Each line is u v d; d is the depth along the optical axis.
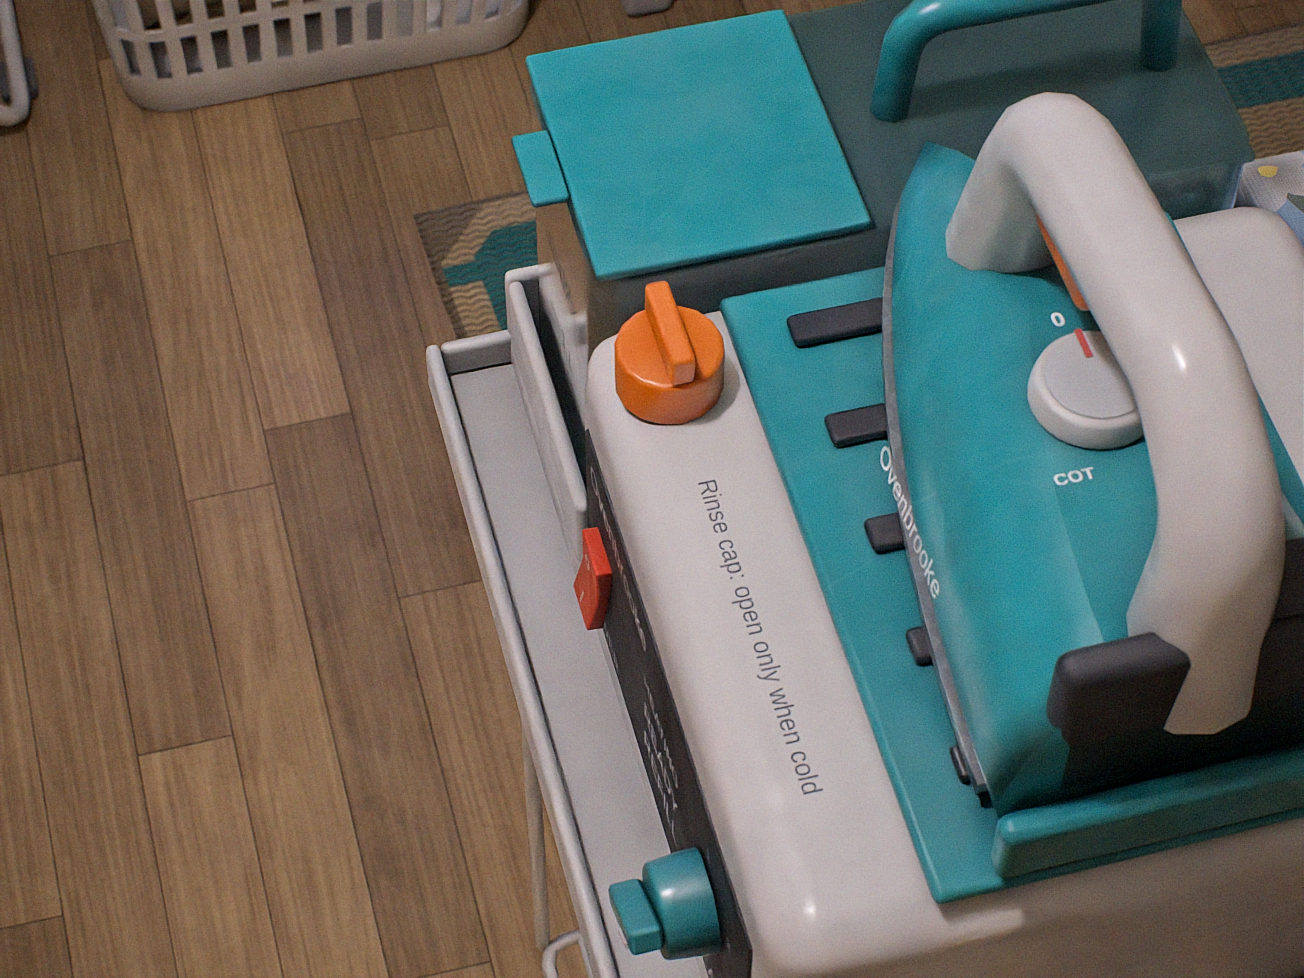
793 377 0.893
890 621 0.838
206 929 1.942
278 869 1.970
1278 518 0.716
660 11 2.474
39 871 1.968
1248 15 2.472
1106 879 0.799
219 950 1.932
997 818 0.798
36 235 2.320
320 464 2.179
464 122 2.394
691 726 0.843
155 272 2.296
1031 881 0.789
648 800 0.970
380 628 2.089
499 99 2.410
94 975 1.921
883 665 0.829
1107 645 0.739
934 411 0.827
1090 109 0.779
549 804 0.988
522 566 1.058
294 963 1.926
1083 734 0.755
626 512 0.888
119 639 2.084
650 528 0.873
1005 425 0.804
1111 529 0.779
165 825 1.990
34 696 2.054
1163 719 0.760
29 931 1.940
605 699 1.024
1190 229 0.939
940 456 0.818
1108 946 0.823
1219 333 0.717
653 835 0.990
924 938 0.792
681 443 0.885
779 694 0.830
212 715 2.045
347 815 1.995
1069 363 0.800
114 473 2.174
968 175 0.876
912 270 0.871
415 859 1.974
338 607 2.100
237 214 2.333
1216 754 0.784
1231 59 2.433
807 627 0.844
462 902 1.954
